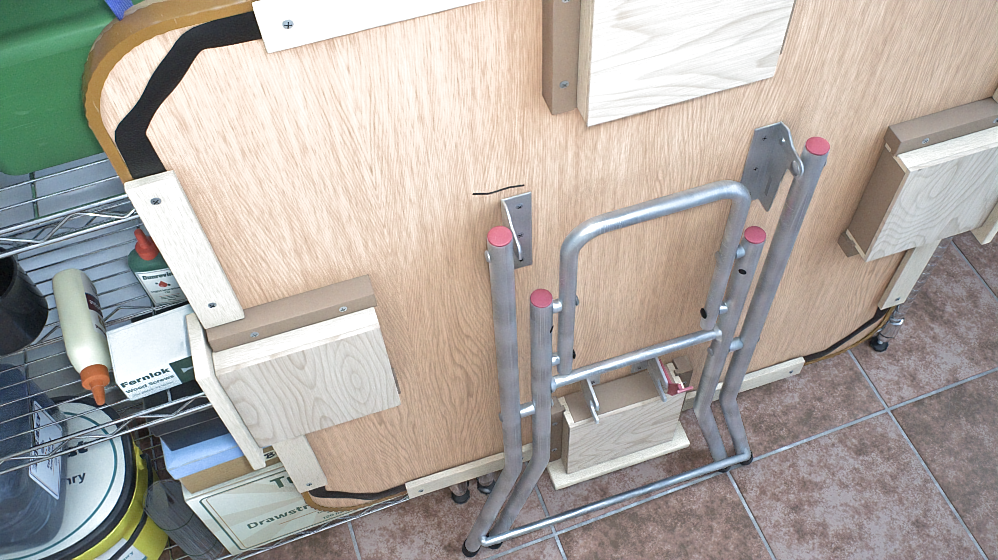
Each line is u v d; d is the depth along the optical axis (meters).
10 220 1.307
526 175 0.911
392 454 1.309
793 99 0.949
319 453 1.238
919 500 1.622
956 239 1.919
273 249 0.880
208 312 0.904
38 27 0.726
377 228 0.904
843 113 0.997
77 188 0.826
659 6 0.715
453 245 0.965
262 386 0.965
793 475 1.654
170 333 1.097
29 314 1.119
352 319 0.953
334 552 1.607
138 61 0.670
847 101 0.982
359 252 0.925
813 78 0.932
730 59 0.790
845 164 1.079
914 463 1.659
